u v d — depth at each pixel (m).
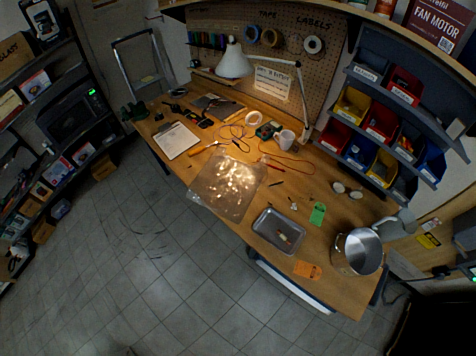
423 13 0.148
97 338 0.676
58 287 0.841
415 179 0.574
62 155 1.104
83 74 1.107
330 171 0.845
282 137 0.834
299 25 0.559
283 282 0.684
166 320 0.982
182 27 1.028
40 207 0.974
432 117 0.359
